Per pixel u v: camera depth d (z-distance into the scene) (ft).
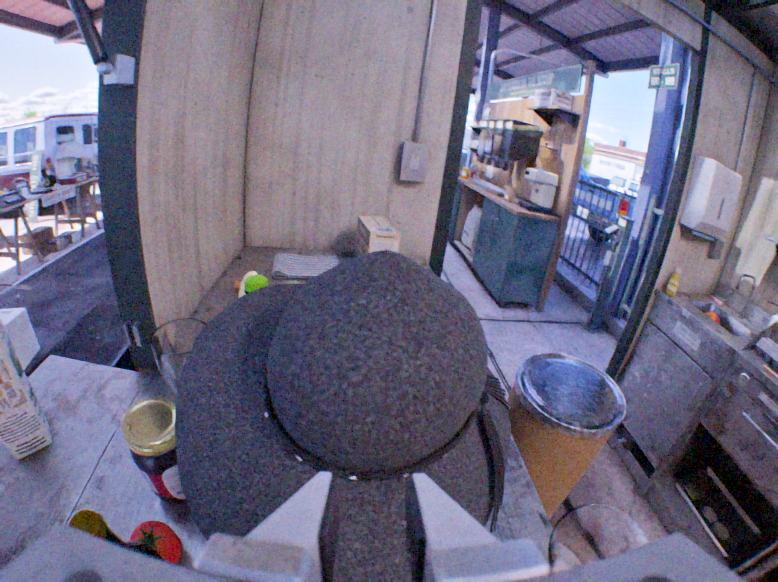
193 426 0.702
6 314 4.278
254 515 0.564
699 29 2.757
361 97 3.136
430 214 3.772
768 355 2.727
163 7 1.133
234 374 0.806
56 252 9.681
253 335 0.919
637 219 8.387
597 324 9.385
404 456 0.620
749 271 4.047
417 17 2.781
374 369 0.578
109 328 6.449
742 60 2.923
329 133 3.270
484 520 0.783
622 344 5.079
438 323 0.667
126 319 1.556
